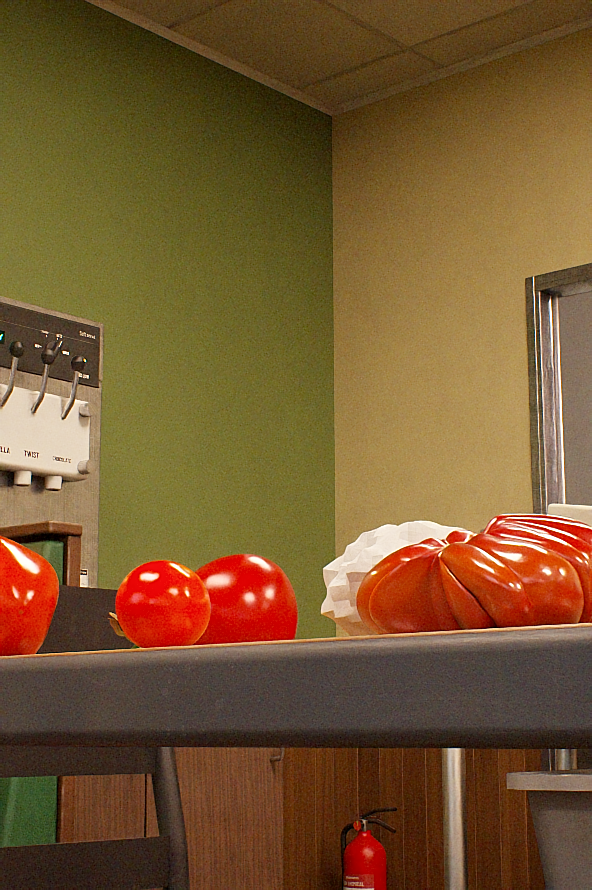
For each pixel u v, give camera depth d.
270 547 4.737
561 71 4.645
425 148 4.961
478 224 4.775
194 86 4.740
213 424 4.611
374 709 0.425
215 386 4.639
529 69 4.727
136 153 4.507
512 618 0.483
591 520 0.626
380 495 4.884
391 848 4.657
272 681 0.452
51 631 1.219
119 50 4.507
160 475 4.414
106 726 0.497
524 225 4.657
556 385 4.539
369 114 5.146
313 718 0.439
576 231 4.528
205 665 0.471
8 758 1.148
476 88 4.856
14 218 4.117
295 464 4.879
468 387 4.712
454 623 0.527
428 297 4.867
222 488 4.606
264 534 4.724
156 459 4.410
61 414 3.331
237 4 4.502
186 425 4.522
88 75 4.397
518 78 4.750
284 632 0.790
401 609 0.530
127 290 4.407
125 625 0.540
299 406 4.931
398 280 4.960
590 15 4.578
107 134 4.425
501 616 0.486
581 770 2.186
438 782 4.576
